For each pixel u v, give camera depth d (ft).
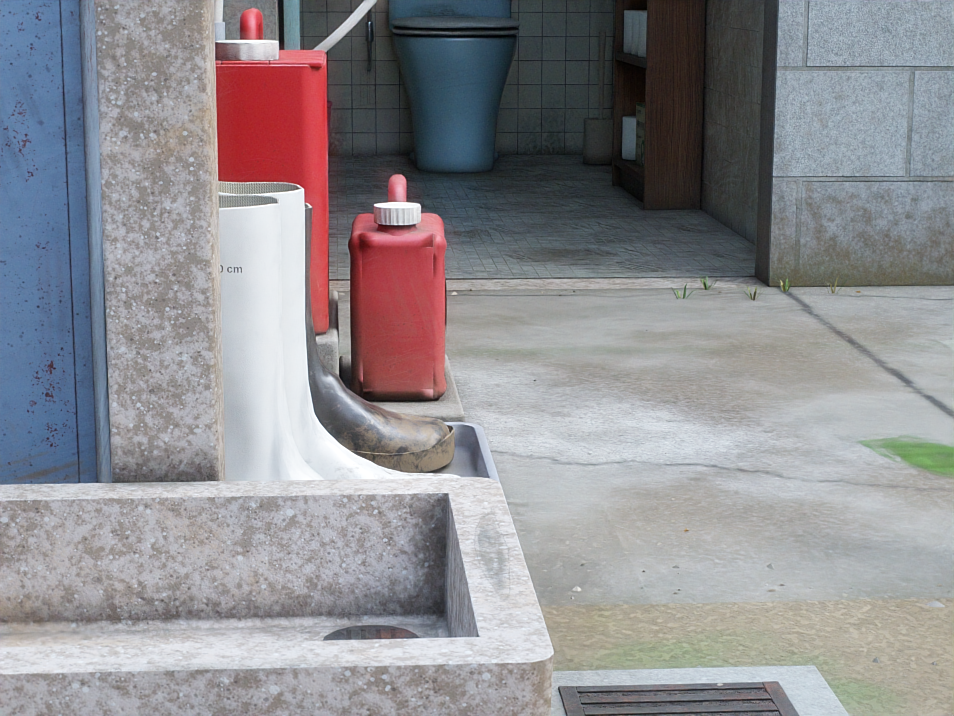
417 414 7.694
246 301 5.668
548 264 12.375
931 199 11.516
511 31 17.648
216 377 5.200
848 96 11.354
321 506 5.108
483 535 4.725
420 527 5.137
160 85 5.018
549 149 19.888
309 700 3.851
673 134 15.155
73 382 5.468
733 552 6.242
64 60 5.285
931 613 5.650
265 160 7.505
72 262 5.399
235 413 5.740
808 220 11.489
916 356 9.461
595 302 11.003
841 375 9.007
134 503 5.070
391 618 5.169
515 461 7.406
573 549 6.270
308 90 7.468
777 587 5.890
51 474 5.518
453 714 3.880
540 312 10.665
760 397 8.533
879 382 8.854
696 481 7.115
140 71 5.007
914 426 7.992
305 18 19.445
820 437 7.803
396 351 7.830
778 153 11.394
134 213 5.080
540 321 10.389
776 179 11.425
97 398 5.546
